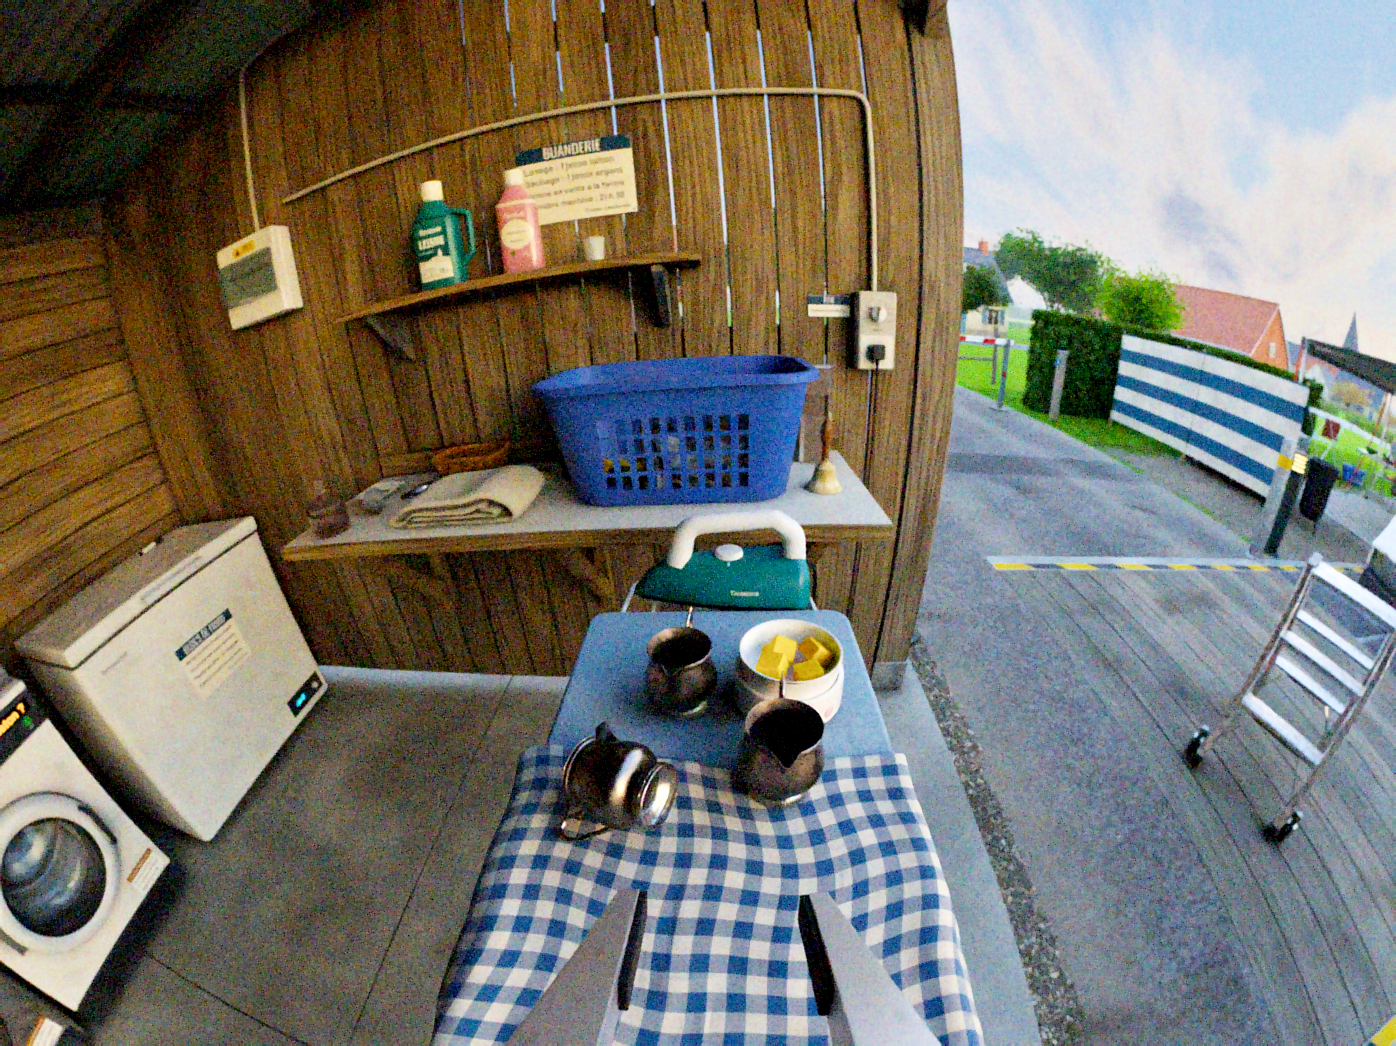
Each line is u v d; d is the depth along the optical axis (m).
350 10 0.764
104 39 0.428
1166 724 1.348
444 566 1.684
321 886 1.223
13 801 0.657
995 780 1.349
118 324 1.296
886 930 0.329
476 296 1.238
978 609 2.123
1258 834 0.861
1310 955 0.473
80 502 1.260
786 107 0.900
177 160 0.977
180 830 1.301
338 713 1.894
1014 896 1.024
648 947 0.345
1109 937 0.839
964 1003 0.264
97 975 0.736
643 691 0.607
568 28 0.828
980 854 1.149
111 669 1.014
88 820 0.846
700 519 0.734
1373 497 3.067
